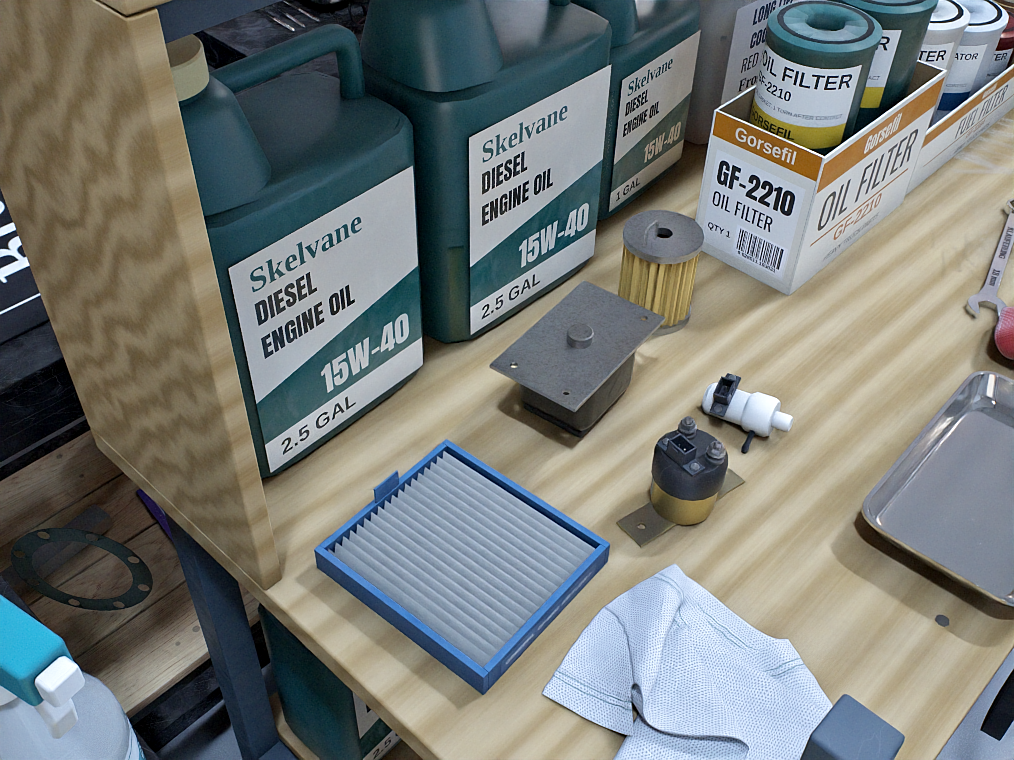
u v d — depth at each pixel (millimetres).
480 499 910
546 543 878
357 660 813
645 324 984
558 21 992
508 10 1005
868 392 1036
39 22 599
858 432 997
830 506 932
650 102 1178
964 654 828
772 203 1095
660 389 1034
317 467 954
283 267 815
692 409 1015
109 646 1593
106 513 1734
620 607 842
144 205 627
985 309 1131
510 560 864
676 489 877
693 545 898
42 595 1658
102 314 788
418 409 1009
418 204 971
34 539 1519
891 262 1187
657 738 760
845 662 820
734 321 1110
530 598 841
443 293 1024
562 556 871
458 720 779
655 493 908
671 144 1269
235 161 758
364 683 800
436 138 908
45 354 1010
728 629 838
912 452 937
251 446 753
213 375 691
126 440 919
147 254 664
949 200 1277
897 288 1154
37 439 1039
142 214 636
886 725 381
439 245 987
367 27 904
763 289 1149
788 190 1073
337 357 921
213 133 741
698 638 818
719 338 1090
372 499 928
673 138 1265
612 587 866
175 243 624
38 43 615
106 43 553
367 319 928
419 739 770
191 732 1710
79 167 670
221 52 1496
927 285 1159
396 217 891
